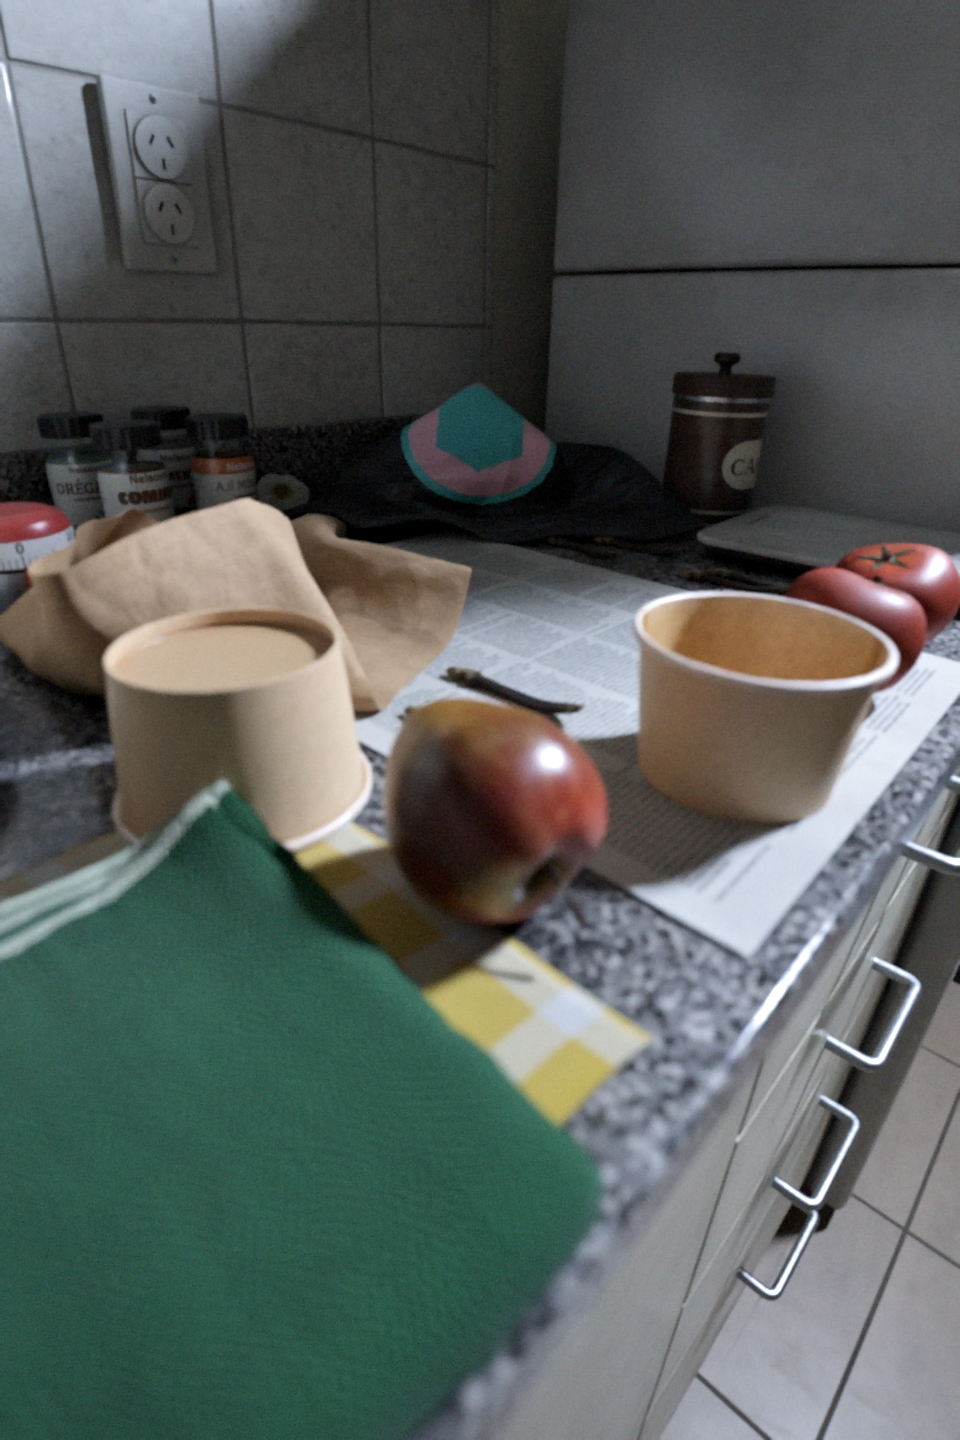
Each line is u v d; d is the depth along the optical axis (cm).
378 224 68.5
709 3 59.3
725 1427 77.7
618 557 55.6
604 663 37.5
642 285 71.6
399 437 65.7
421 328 76.1
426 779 18.5
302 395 68.8
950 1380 81.2
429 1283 11.5
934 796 29.7
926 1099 113.3
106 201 52.0
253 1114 14.0
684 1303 43.5
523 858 17.9
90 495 51.3
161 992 16.6
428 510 65.4
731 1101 18.2
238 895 18.8
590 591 47.8
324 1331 10.8
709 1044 17.6
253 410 65.8
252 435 64.1
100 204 51.8
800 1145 66.5
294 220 62.5
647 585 49.2
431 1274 11.5
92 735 30.2
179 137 52.6
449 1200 12.5
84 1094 14.3
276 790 22.7
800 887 22.6
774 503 70.0
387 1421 10.3
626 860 23.6
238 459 51.8
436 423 65.0
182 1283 11.4
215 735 21.4
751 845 24.4
